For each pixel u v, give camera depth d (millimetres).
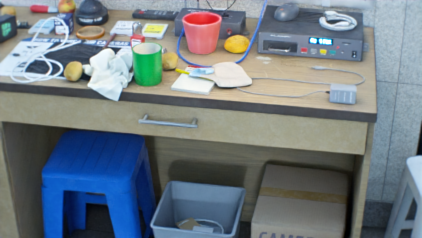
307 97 1856
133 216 2223
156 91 1888
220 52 2099
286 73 1978
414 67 2337
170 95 1867
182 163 2636
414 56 2318
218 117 1878
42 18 2359
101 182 2168
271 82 1930
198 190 2408
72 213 2621
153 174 2684
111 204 2199
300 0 2283
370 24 2295
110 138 2369
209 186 2393
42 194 2226
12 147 2127
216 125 1891
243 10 2356
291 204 2298
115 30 2228
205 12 2115
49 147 2426
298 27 2083
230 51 2091
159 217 2285
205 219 2452
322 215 2245
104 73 1929
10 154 2116
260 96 1861
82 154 2287
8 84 1944
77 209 2616
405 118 2435
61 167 2218
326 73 1978
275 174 2447
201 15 2117
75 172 2193
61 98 1940
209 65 2023
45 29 2248
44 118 1983
